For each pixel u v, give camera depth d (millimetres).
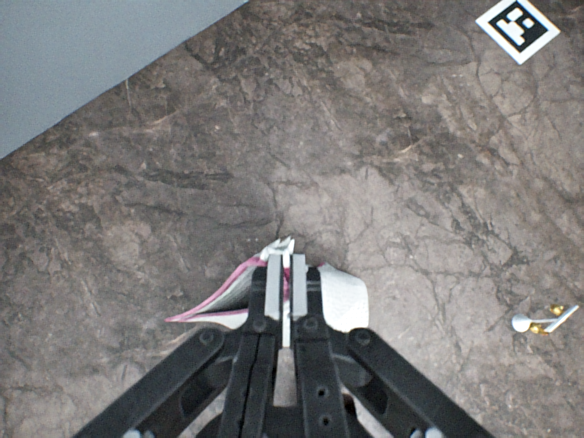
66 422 497
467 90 656
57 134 587
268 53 646
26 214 556
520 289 581
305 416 124
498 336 562
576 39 697
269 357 146
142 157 588
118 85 613
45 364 512
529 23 698
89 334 524
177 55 633
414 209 599
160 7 558
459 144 631
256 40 650
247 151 602
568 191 625
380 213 594
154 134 598
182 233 565
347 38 663
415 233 590
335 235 581
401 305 563
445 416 130
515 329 567
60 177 572
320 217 585
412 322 558
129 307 536
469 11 695
